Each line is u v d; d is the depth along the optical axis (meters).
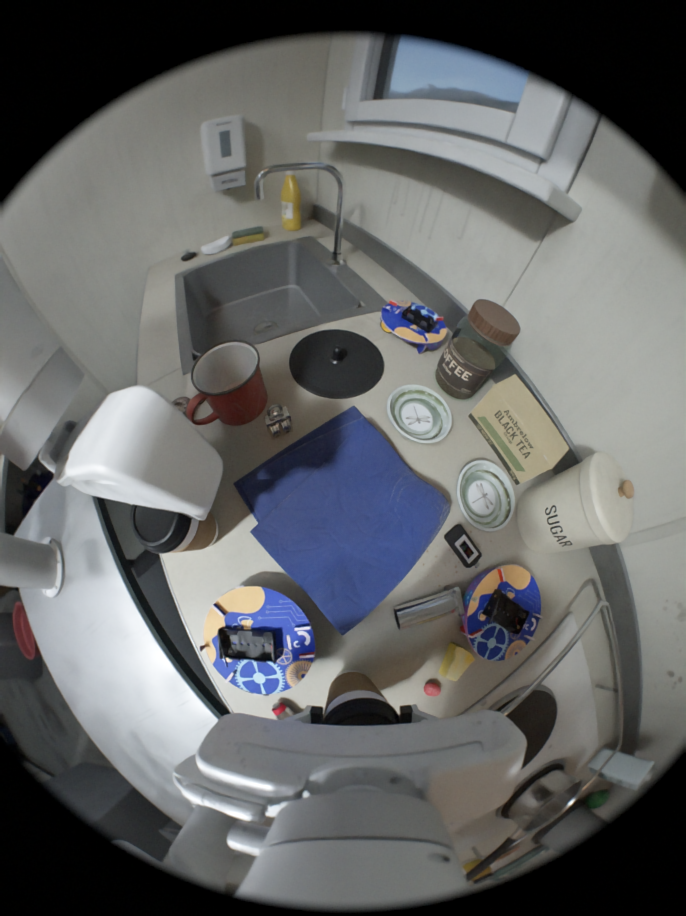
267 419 0.291
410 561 0.257
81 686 0.200
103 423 0.091
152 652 0.270
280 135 0.295
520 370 0.344
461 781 0.055
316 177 0.482
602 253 0.130
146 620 0.293
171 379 0.350
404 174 0.287
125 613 0.284
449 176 0.227
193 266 0.486
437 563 0.292
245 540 0.282
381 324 0.408
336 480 0.307
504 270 0.279
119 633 0.268
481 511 0.310
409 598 0.275
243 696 0.215
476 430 0.363
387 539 0.277
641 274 0.098
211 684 0.618
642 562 0.213
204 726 0.237
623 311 0.150
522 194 0.163
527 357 0.329
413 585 0.281
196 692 0.263
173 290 0.443
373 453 0.318
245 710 0.208
